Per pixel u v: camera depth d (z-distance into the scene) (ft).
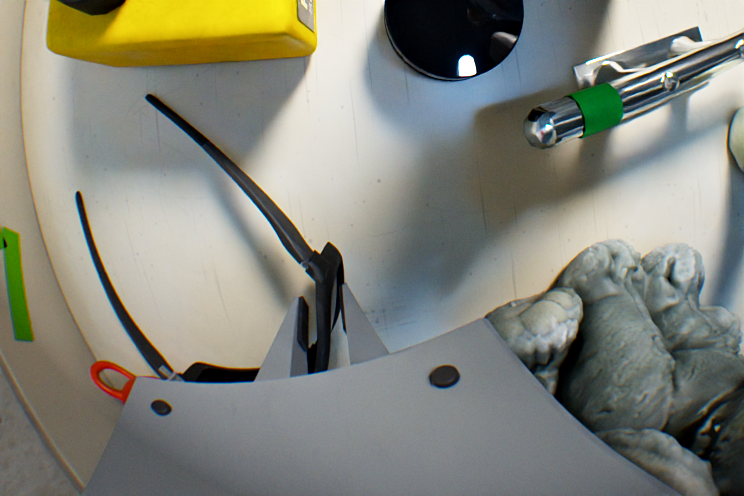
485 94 0.623
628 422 0.192
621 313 0.388
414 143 0.583
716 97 0.692
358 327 0.312
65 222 0.398
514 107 0.624
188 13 0.379
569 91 0.646
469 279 0.527
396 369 0.181
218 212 0.495
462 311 0.507
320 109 0.575
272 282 0.475
